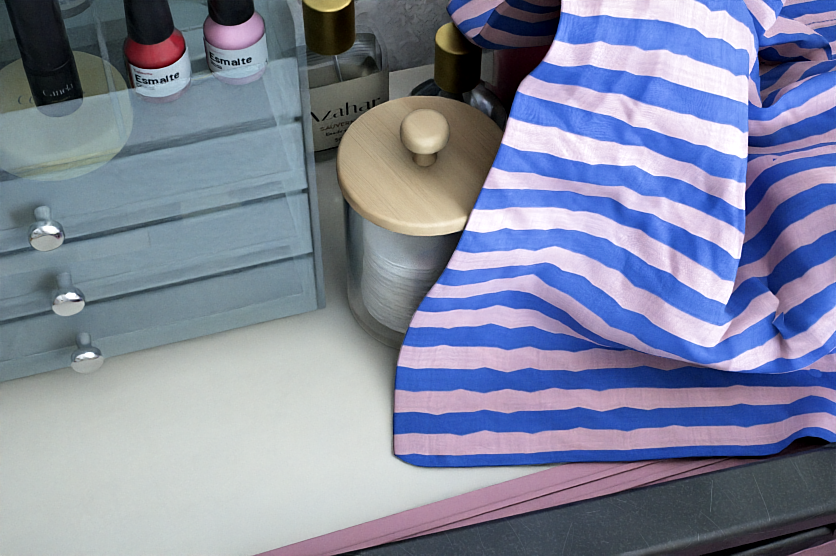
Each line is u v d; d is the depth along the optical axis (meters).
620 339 0.649
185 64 0.578
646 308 0.639
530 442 0.649
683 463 0.643
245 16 0.569
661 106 0.582
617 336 0.648
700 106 0.587
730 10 0.593
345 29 0.691
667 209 0.625
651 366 0.675
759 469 0.594
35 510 0.628
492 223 0.609
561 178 0.599
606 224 0.634
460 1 0.669
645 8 0.556
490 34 0.622
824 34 0.819
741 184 0.616
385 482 0.638
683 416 0.657
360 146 0.627
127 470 0.641
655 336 0.638
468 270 0.625
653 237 0.636
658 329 0.637
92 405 0.662
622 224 0.634
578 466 0.642
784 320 0.641
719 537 0.571
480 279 0.635
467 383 0.667
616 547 0.558
